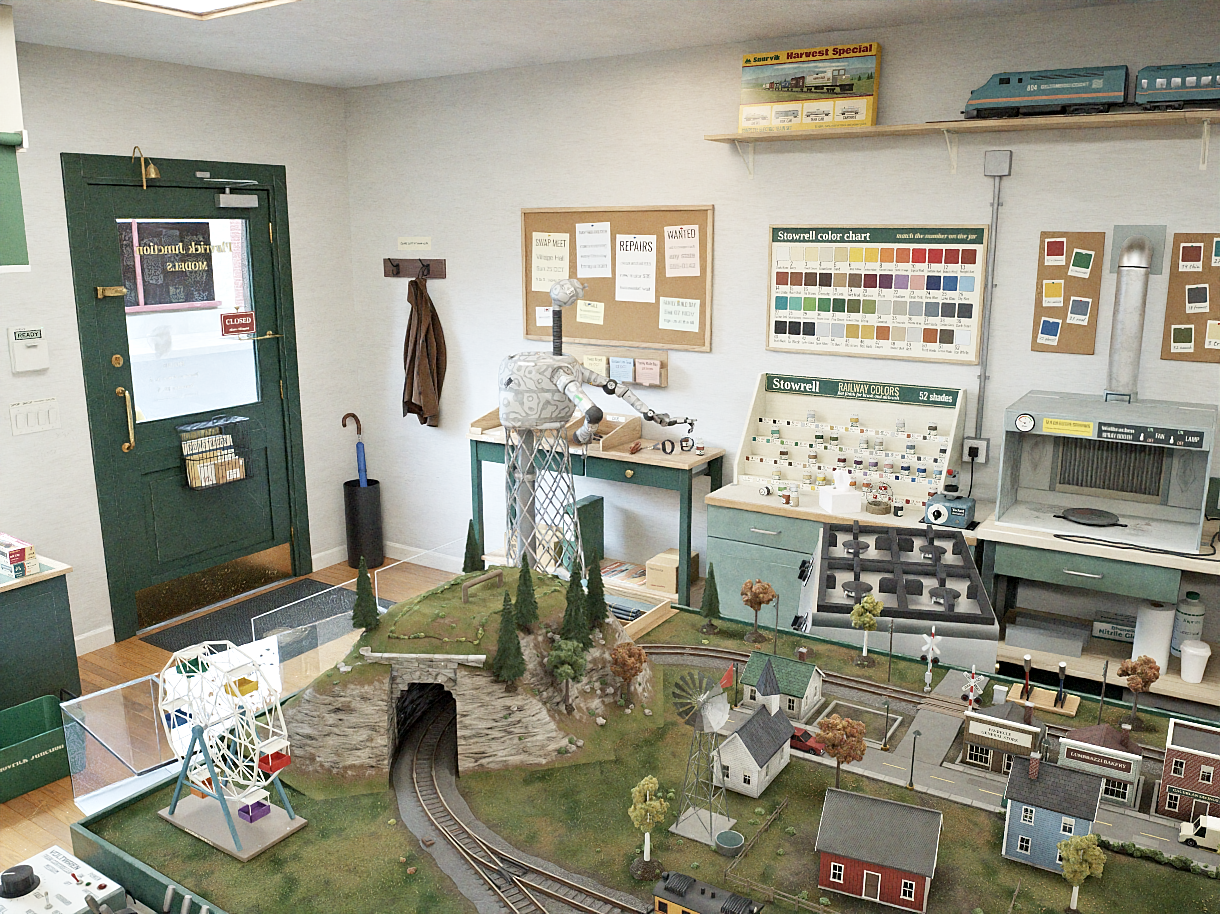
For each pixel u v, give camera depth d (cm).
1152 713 204.8
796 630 275.0
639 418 461.0
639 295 451.3
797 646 241.5
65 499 424.5
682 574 426.2
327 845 161.8
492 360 506.8
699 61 415.6
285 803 167.5
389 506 568.3
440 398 531.2
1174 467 329.8
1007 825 156.6
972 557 307.2
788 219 407.7
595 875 154.5
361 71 474.4
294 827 165.4
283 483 526.1
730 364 434.5
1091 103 325.5
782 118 391.4
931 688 218.4
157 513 464.7
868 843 147.5
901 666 229.8
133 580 457.2
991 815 169.7
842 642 241.0
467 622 197.2
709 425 445.8
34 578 356.8
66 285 413.8
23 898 145.1
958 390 379.5
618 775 183.6
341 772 179.9
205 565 490.2
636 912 144.3
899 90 374.0
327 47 412.5
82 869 152.4
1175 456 329.0
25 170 393.3
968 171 366.1
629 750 192.7
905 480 378.5
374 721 184.1
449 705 209.0
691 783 167.8
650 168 437.6
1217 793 162.5
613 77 439.0
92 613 441.2
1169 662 330.5
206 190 465.6
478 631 195.0
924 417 389.8
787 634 248.6
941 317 380.4
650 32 386.3
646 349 455.7
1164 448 332.1
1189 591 333.2
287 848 160.8
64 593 369.4
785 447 407.3
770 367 424.5
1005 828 156.9
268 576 524.5
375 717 184.4
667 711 208.6
